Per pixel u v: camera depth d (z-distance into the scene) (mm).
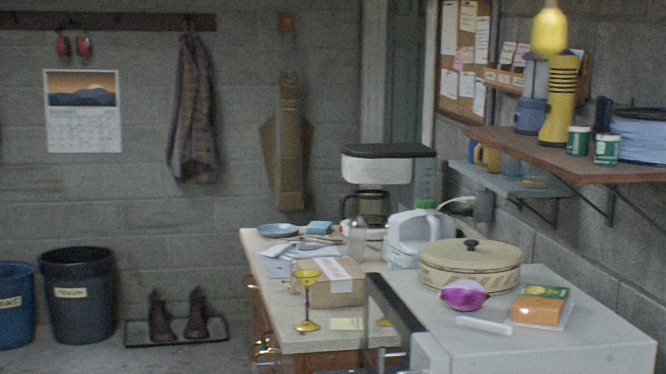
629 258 1718
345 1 3879
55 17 3635
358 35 3932
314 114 4006
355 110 4045
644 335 1454
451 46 2639
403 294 1642
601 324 1501
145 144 3891
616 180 1289
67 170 3856
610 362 1421
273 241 2664
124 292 4079
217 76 3865
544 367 1398
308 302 1936
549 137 1505
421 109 3267
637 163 1349
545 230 2093
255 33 3841
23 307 3728
